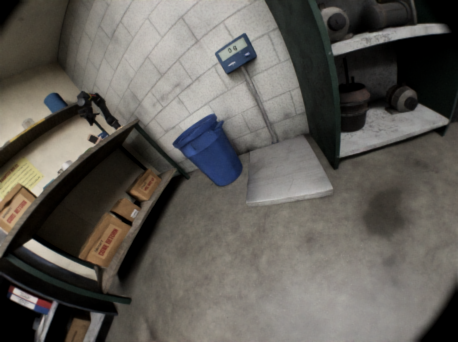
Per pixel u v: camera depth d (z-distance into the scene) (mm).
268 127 865
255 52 539
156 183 1240
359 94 371
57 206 646
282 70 628
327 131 506
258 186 689
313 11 181
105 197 1071
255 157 910
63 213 677
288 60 578
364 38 174
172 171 1309
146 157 1579
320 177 506
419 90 244
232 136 1069
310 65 389
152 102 963
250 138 1044
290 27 349
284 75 646
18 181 377
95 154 715
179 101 921
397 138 324
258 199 623
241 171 989
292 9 249
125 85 867
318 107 510
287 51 544
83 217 826
